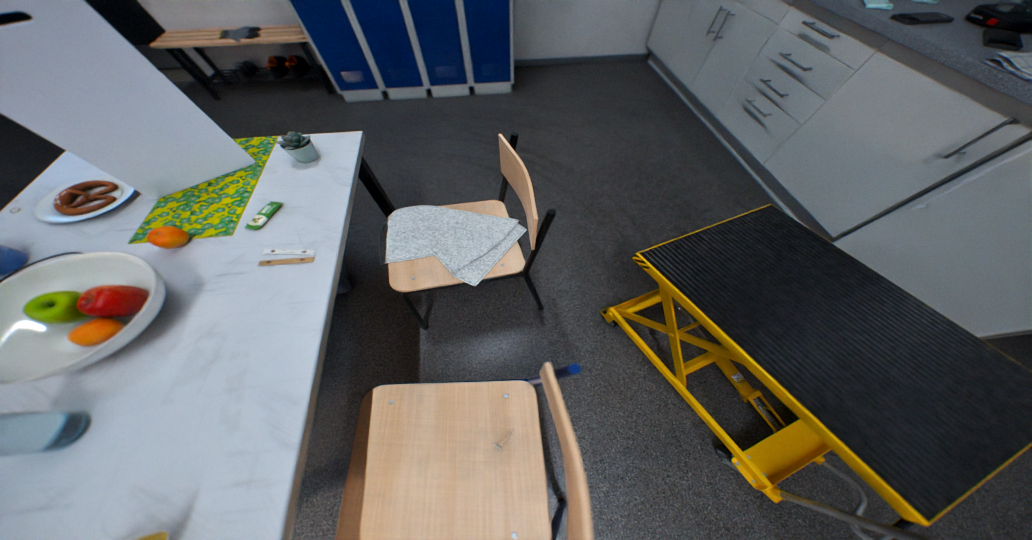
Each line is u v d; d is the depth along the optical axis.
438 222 1.133
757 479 0.944
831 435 0.597
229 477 0.481
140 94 0.676
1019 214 0.926
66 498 0.466
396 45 2.097
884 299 0.763
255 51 2.445
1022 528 0.965
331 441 1.106
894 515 0.984
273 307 0.648
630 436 1.112
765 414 1.087
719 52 1.931
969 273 1.042
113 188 0.837
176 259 0.719
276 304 0.652
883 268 1.272
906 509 0.539
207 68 2.518
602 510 0.994
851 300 0.762
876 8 1.199
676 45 2.306
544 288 1.463
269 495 0.468
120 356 0.590
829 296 0.768
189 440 0.509
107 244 0.745
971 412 0.617
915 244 1.164
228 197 0.835
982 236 1.003
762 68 1.668
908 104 1.134
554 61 2.762
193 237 0.756
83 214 0.783
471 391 0.802
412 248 1.065
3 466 0.490
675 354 1.024
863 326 0.722
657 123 2.249
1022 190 0.915
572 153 2.051
